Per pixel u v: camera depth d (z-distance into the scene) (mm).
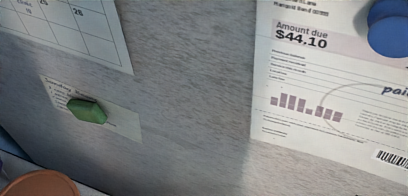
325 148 322
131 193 702
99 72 378
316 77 259
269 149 368
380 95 249
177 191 585
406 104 246
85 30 318
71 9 303
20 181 530
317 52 241
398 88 238
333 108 278
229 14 247
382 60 226
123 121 447
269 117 317
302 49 244
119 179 658
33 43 384
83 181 774
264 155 382
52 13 319
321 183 382
